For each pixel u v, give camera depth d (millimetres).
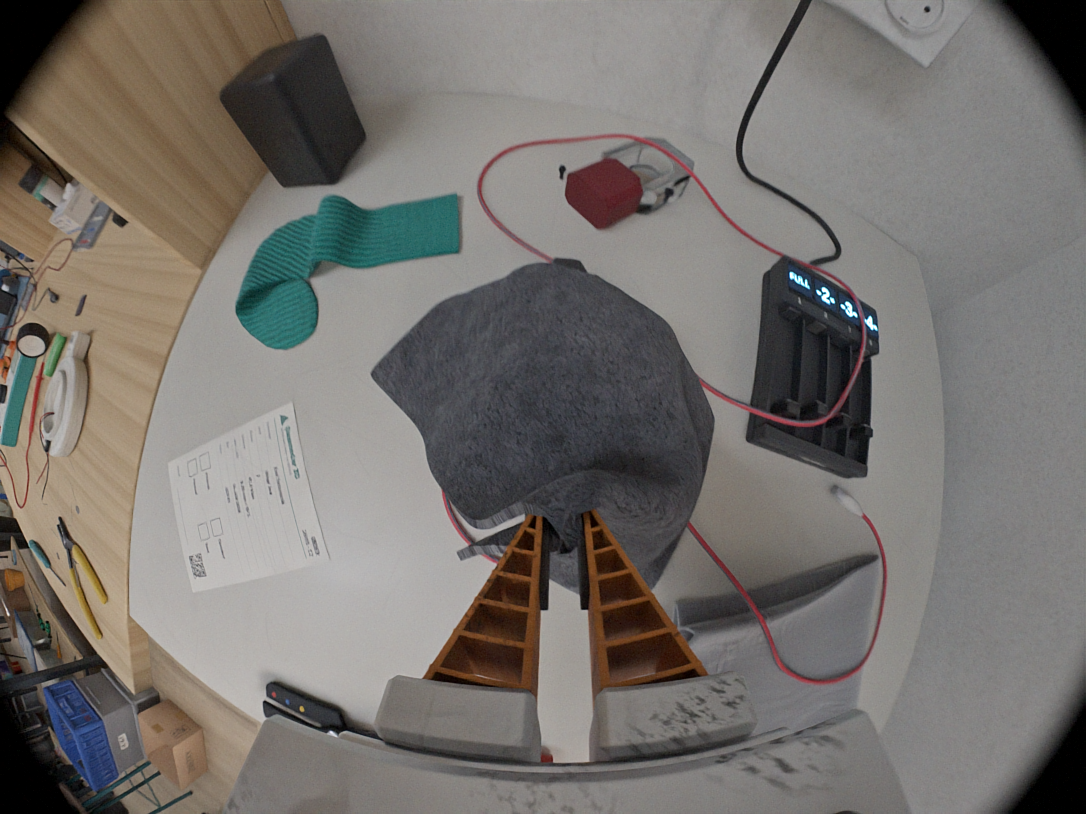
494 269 223
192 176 170
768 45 149
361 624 176
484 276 222
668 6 148
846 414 190
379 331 213
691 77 206
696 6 141
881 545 190
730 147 263
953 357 286
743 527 196
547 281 167
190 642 158
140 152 111
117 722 392
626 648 57
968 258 210
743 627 155
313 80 154
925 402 220
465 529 191
